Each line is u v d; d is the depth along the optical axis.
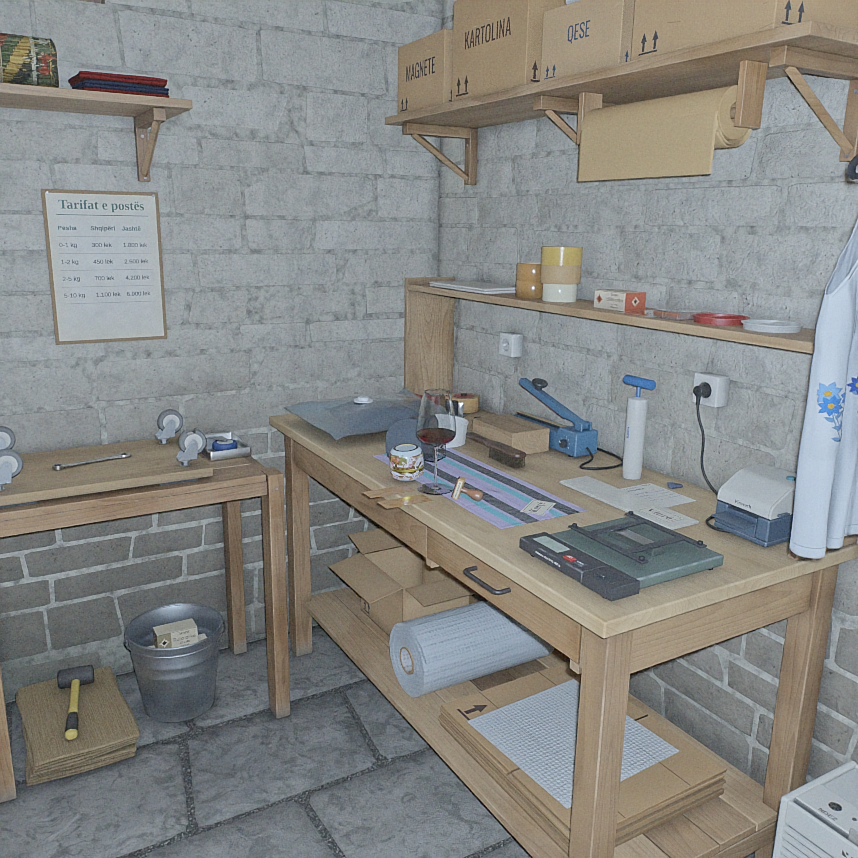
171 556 2.662
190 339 2.535
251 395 2.678
